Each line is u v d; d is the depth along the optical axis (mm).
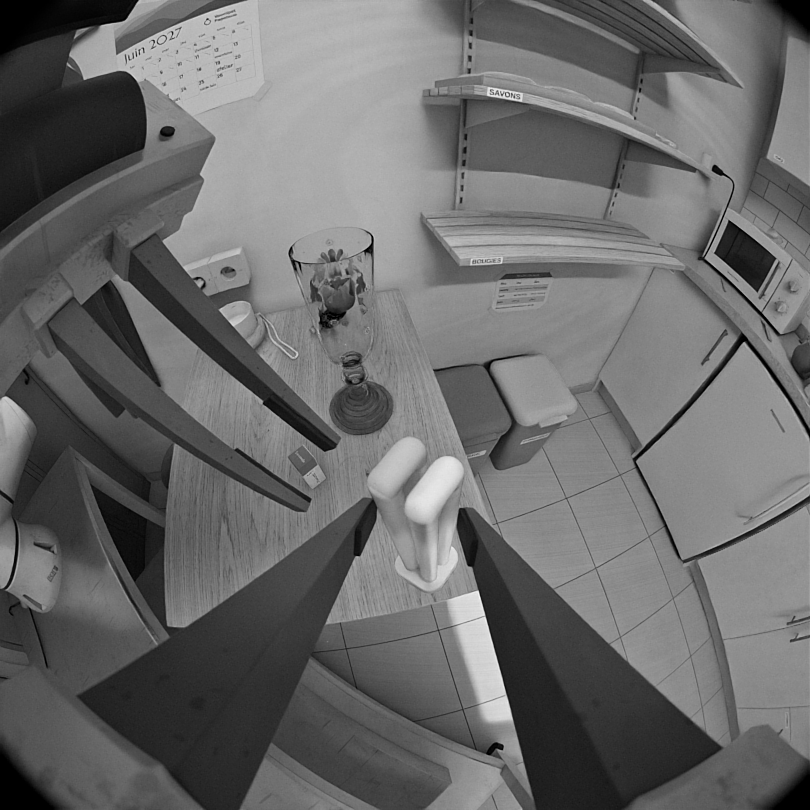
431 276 818
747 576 580
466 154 549
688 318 844
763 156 436
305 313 757
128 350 605
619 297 1043
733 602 614
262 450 524
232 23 197
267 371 104
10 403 240
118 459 979
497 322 1016
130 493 665
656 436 1149
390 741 526
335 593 60
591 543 1083
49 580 241
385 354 664
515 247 534
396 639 897
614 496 1200
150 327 661
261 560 408
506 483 1263
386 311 754
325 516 458
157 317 650
